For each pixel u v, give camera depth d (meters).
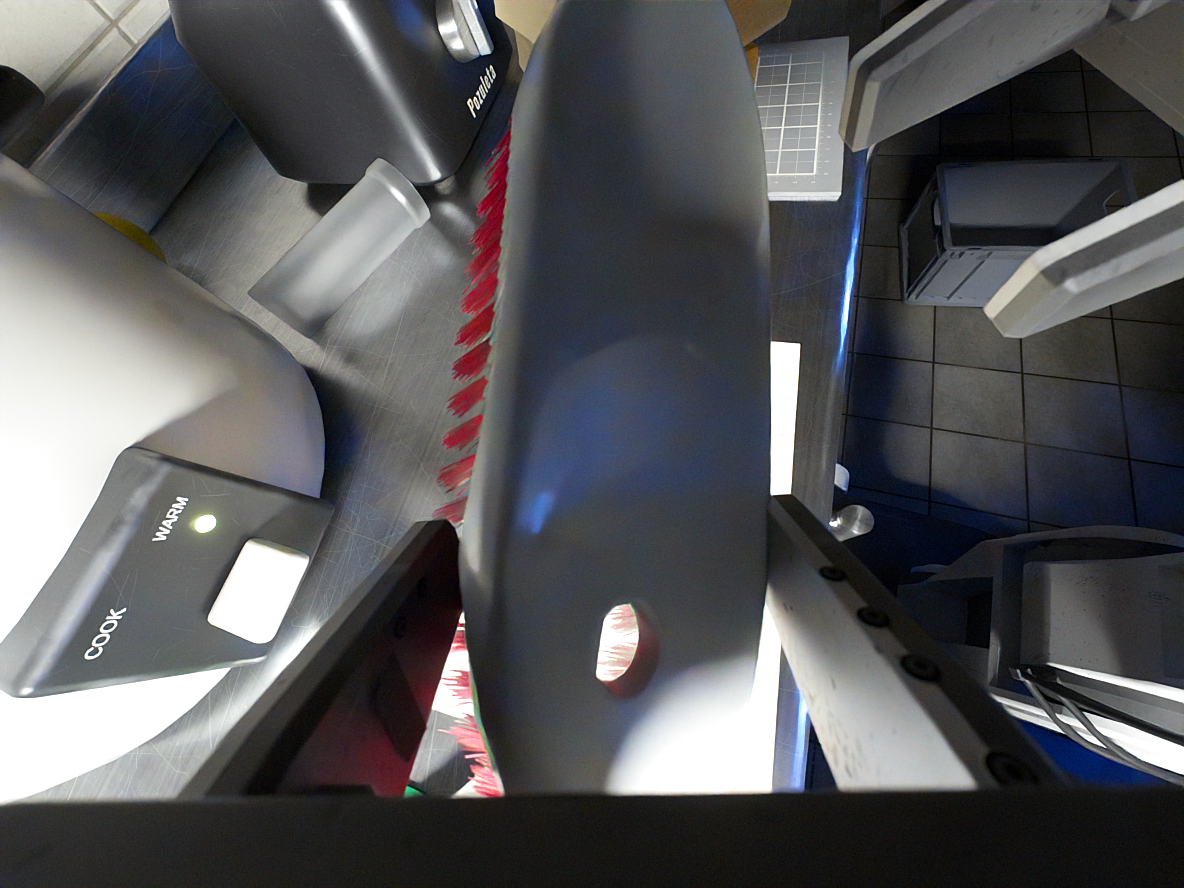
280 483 0.233
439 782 0.213
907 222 1.245
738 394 0.082
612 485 0.079
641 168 0.092
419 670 0.073
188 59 0.445
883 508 0.878
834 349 0.254
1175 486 0.934
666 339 0.079
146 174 0.431
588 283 0.075
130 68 0.406
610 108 0.090
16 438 0.139
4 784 0.175
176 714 0.223
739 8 0.220
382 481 0.282
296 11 0.269
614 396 0.077
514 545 0.066
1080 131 1.294
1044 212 1.151
